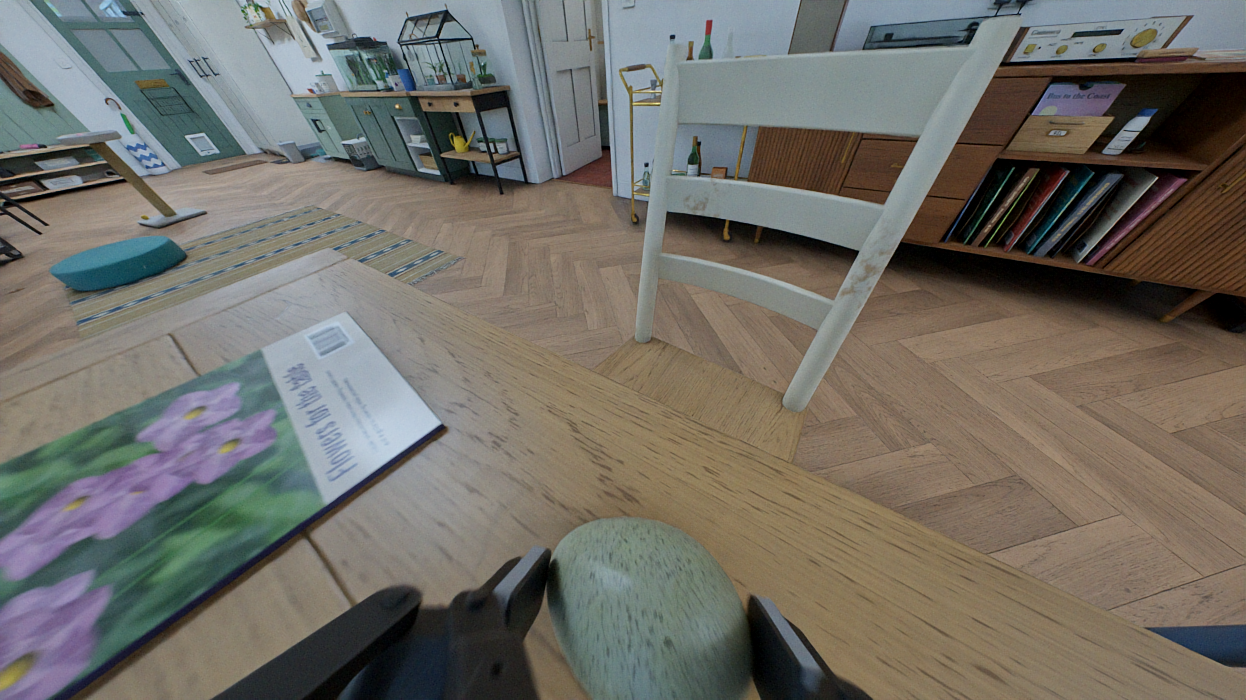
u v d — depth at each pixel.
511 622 0.087
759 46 1.720
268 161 4.840
